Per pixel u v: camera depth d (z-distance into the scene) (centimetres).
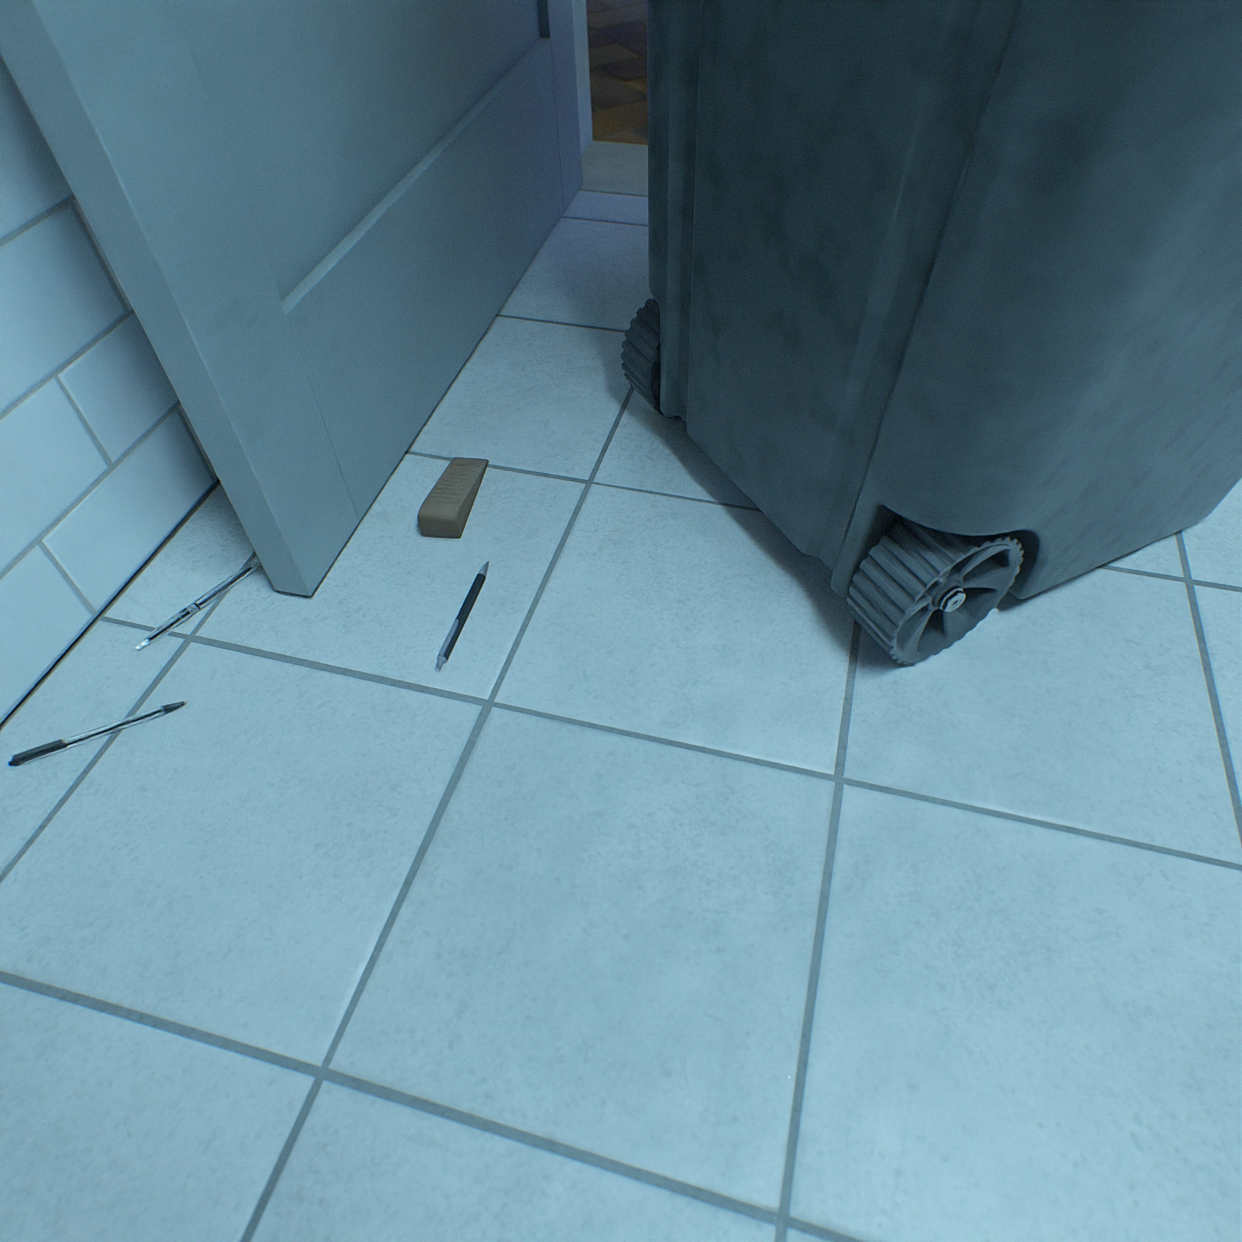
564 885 62.8
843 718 72.0
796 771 68.8
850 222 57.0
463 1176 51.2
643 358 91.0
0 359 67.0
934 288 52.7
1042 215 45.5
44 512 73.2
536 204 120.2
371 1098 54.0
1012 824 65.3
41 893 63.3
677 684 74.5
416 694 74.3
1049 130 43.0
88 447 76.3
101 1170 51.9
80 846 65.6
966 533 62.9
